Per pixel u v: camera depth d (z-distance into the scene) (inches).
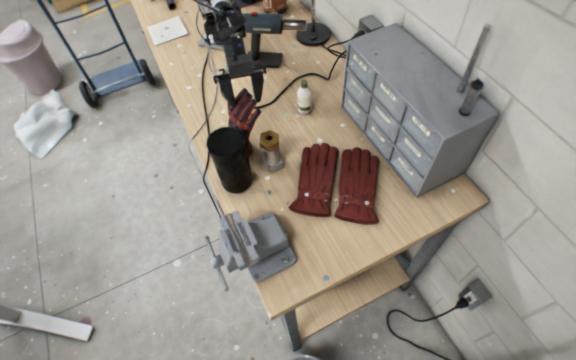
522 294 41.87
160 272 75.27
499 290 45.80
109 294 73.30
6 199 88.08
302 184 42.39
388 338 65.59
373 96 41.17
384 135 42.34
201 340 67.41
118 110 102.76
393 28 42.16
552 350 41.00
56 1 131.60
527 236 37.65
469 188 41.78
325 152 44.99
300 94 47.05
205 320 69.37
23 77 102.44
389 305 68.78
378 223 40.04
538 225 35.64
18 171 92.83
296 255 38.56
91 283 74.81
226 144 41.35
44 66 103.65
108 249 78.92
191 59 58.00
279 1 60.78
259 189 43.49
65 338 68.77
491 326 50.69
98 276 75.58
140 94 105.88
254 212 41.77
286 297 36.21
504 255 42.33
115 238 80.31
